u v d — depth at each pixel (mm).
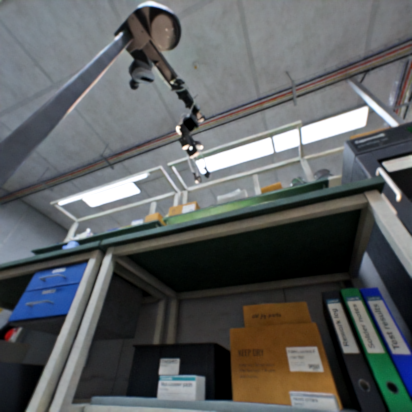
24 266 1291
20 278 1446
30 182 3986
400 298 1010
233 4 2094
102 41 2344
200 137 3188
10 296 1733
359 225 878
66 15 2202
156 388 844
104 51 649
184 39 2306
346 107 2793
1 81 2695
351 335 717
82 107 2895
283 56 2394
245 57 2411
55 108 436
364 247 951
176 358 883
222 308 1428
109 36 2309
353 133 3061
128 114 2951
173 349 909
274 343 794
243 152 3308
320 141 3173
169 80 966
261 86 2633
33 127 384
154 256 1153
